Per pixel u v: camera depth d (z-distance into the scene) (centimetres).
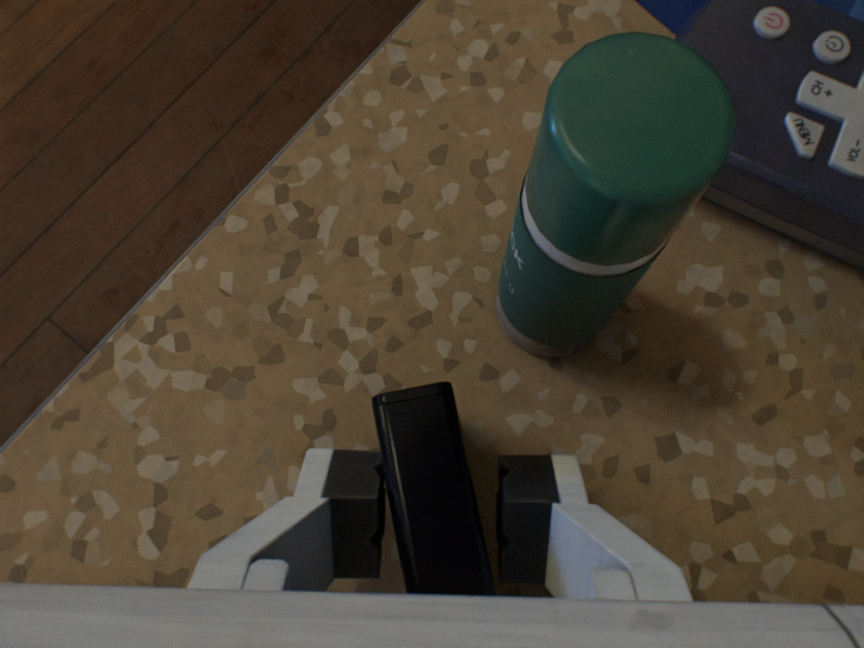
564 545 13.3
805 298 18.4
